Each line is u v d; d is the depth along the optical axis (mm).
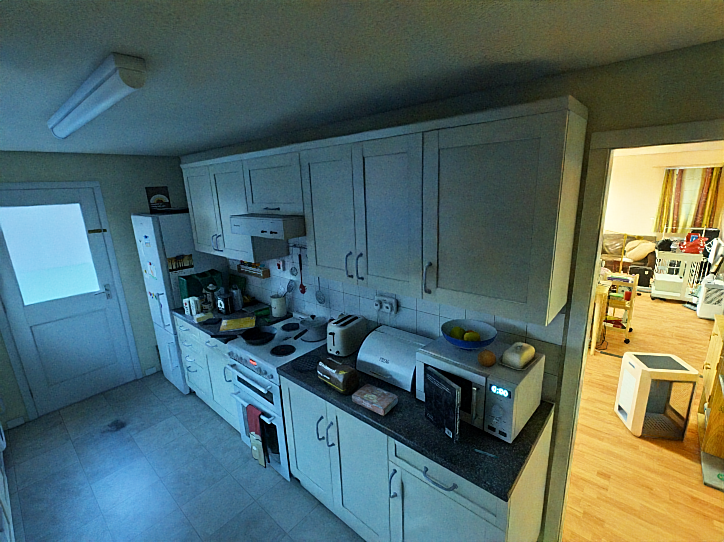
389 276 1658
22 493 2279
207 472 2388
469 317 1756
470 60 1107
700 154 6257
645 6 798
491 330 1579
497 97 1456
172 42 885
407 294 1598
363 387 1682
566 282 1383
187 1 698
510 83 1392
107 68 976
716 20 887
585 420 2745
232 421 2649
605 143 1235
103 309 3335
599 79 1221
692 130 1083
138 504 2163
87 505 2171
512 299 1282
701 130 1070
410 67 1151
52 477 2400
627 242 6982
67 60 974
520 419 1351
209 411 3050
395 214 1556
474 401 1338
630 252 6520
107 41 864
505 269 1275
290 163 1961
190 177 2882
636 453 2400
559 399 1551
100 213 3196
